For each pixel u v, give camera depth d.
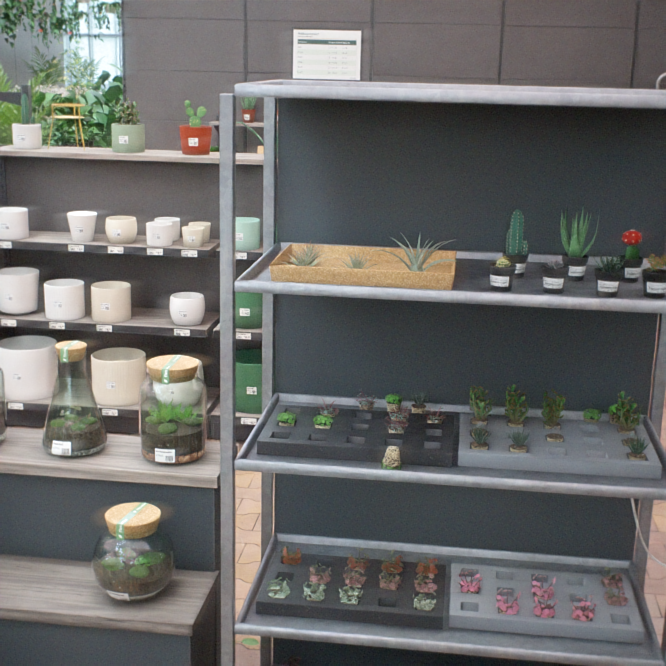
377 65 8.354
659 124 2.263
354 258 2.297
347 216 2.397
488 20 8.166
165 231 5.036
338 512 2.577
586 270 2.279
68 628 2.271
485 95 1.864
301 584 2.332
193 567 2.444
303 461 2.145
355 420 2.301
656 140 2.272
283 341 2.489
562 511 2.504
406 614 2.219
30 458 2.449
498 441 2.195
